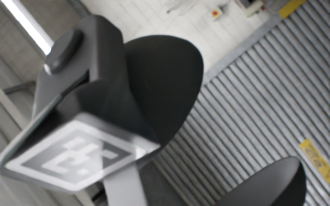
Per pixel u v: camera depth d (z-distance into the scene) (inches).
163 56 4.45
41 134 3.33
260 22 194.53
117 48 4.19
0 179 187.80
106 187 3.99
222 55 203.37
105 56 3.92
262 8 179.75
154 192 212.37
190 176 219.29
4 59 239.31
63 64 4.39
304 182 4.90
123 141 3.51
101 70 3.77
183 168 219.50
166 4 195.88
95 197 224.96
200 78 4.42
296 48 190.17
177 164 220.30
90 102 3.24
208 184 217.41
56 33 226.51
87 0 217.28
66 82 4.15
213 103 207.55
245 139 206.69
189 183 220.34
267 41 193.46
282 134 200.92
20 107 225.48
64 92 3.52
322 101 191.62
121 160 3.74
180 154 218.36
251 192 5.99
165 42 4.61
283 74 194.51
